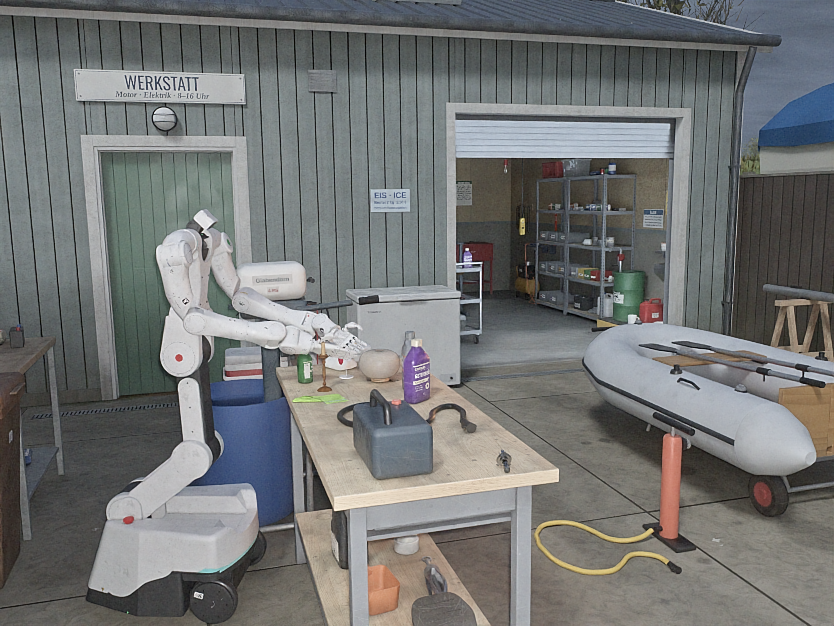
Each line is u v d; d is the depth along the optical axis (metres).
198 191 6.148
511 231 12.865
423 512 1.950
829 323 6.357
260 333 2.783
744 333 7.572
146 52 5.817
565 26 6.472
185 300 2.663
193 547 2.768
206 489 3.210
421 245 6.677
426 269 6.723
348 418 2.464
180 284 2.637
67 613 2.934
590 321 9.619
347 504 1.825
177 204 6.117
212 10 5.657
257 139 6.147
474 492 1.920
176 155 6.060
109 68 5.759
